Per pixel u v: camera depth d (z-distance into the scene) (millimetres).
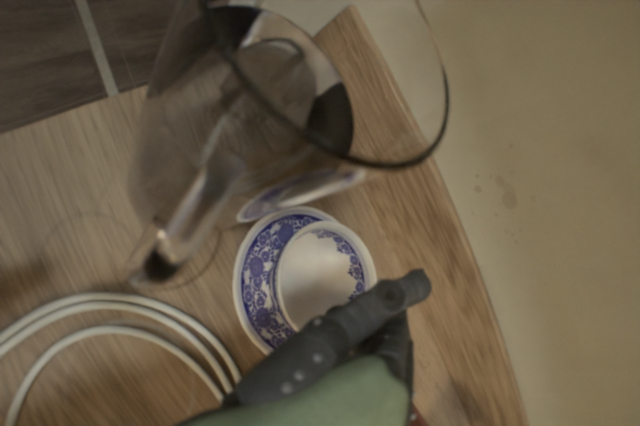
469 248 328
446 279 356
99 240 212
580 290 267
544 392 333
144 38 1103
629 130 194
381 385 123
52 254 189
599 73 194
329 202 348
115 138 231
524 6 208
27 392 161
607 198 224
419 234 356
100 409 186
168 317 229
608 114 201
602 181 222
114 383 197
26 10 842
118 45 1035
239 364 258
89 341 193
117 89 1019
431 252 355
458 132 294
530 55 223
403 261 387
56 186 198
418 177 328
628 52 175
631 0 163
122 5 1057
